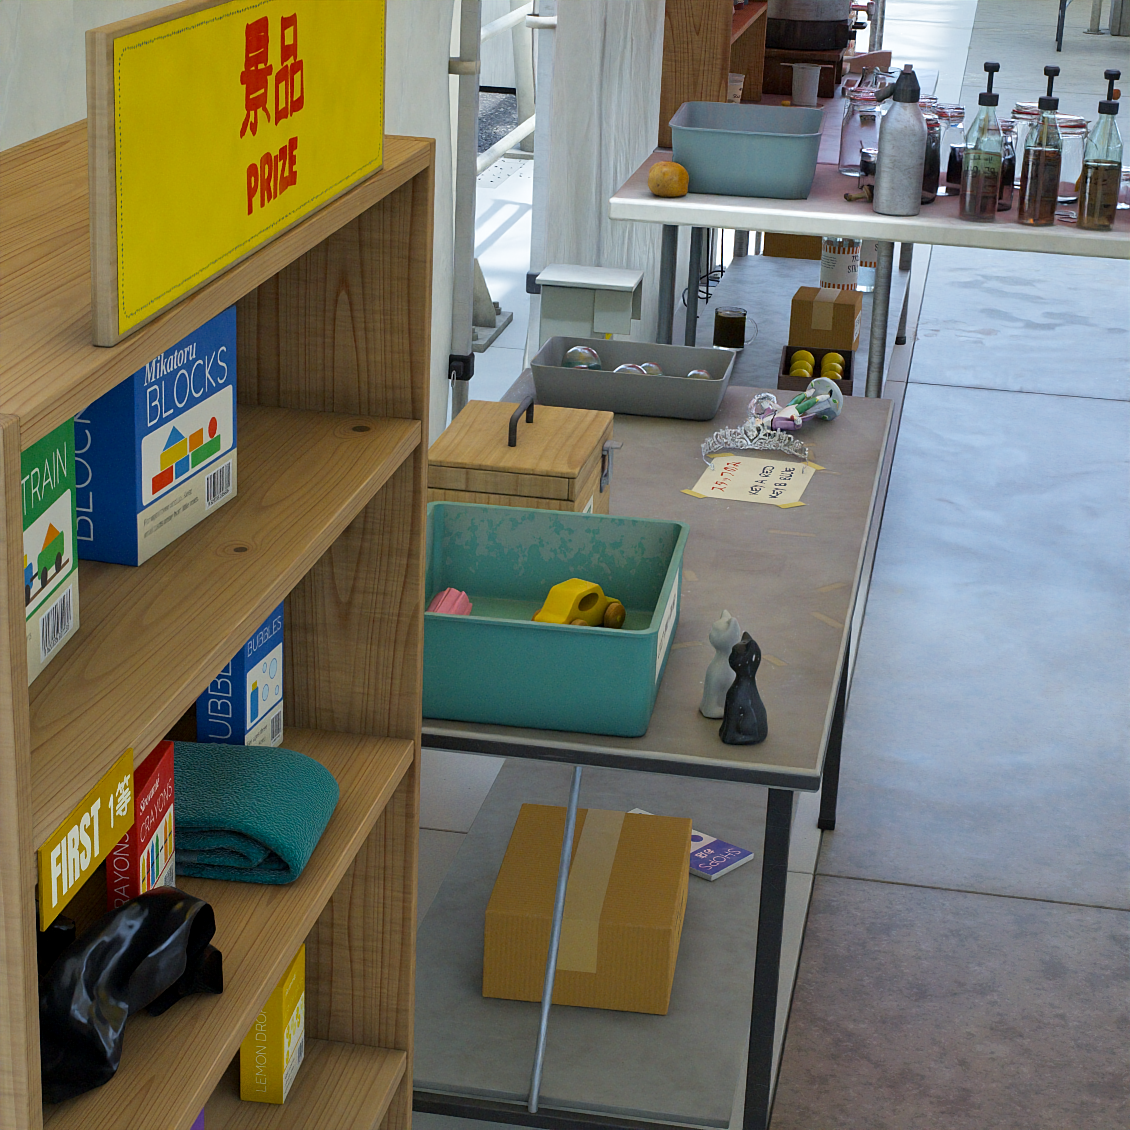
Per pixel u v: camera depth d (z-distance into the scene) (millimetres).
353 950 2265
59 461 1511
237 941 1812
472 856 3357
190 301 1432
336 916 2257
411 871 2228
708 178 4910
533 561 2852
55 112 2323
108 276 1306
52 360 1289
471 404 3124
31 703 1460
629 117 6171
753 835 3460
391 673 2168
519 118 9946
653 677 2543
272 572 1700
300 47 1618
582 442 2980
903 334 7150
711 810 3534
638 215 4835
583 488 2932
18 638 1215
